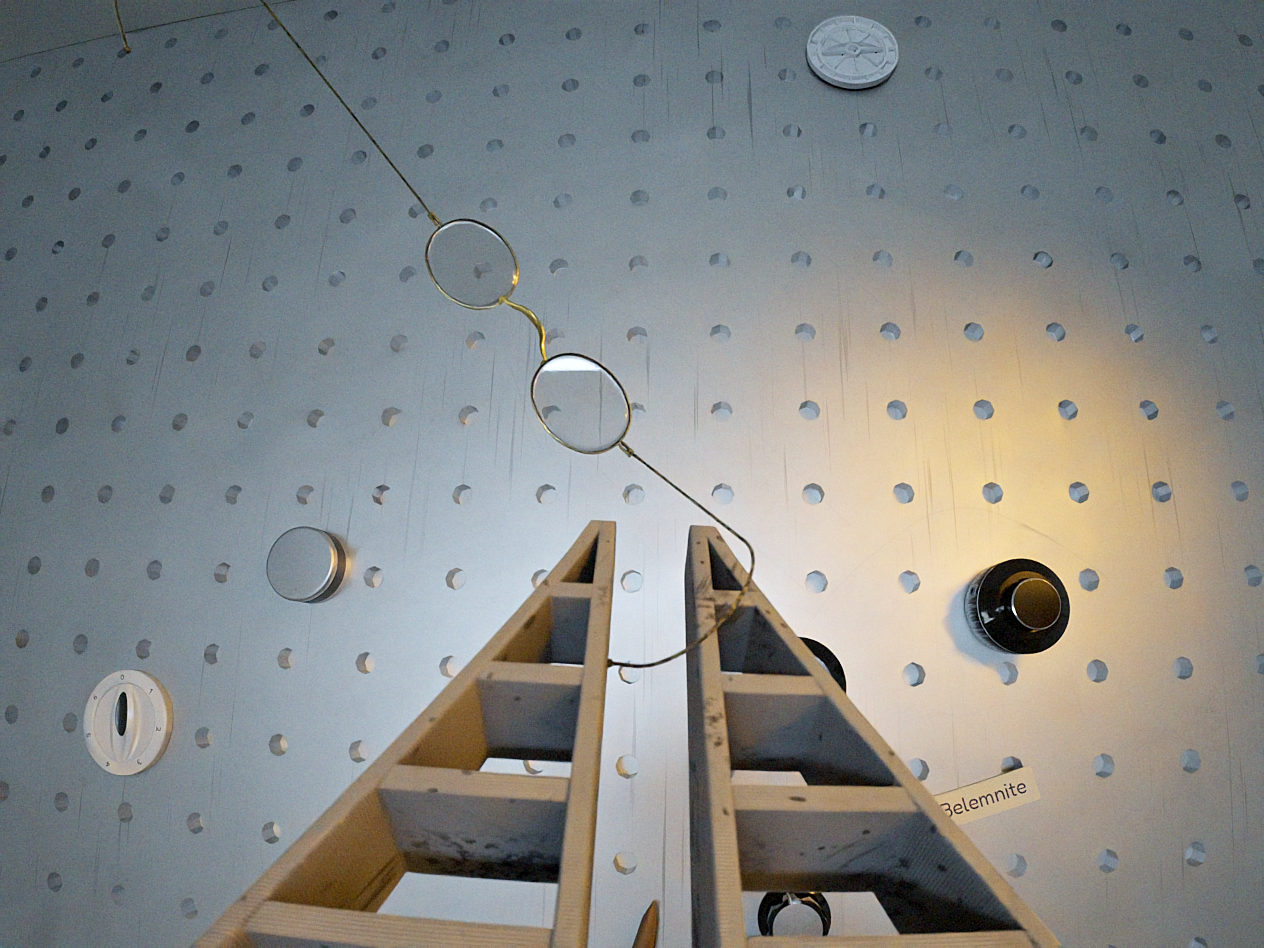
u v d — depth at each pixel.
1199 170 0.429
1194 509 0.377
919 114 0.459
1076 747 0.354
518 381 0.438
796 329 0.434
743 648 0.101
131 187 0.516
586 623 0.099
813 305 0.431
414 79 0.510
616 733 0.381
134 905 0.381
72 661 0.423
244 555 0.429
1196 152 0.433
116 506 0.447
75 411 0.469
